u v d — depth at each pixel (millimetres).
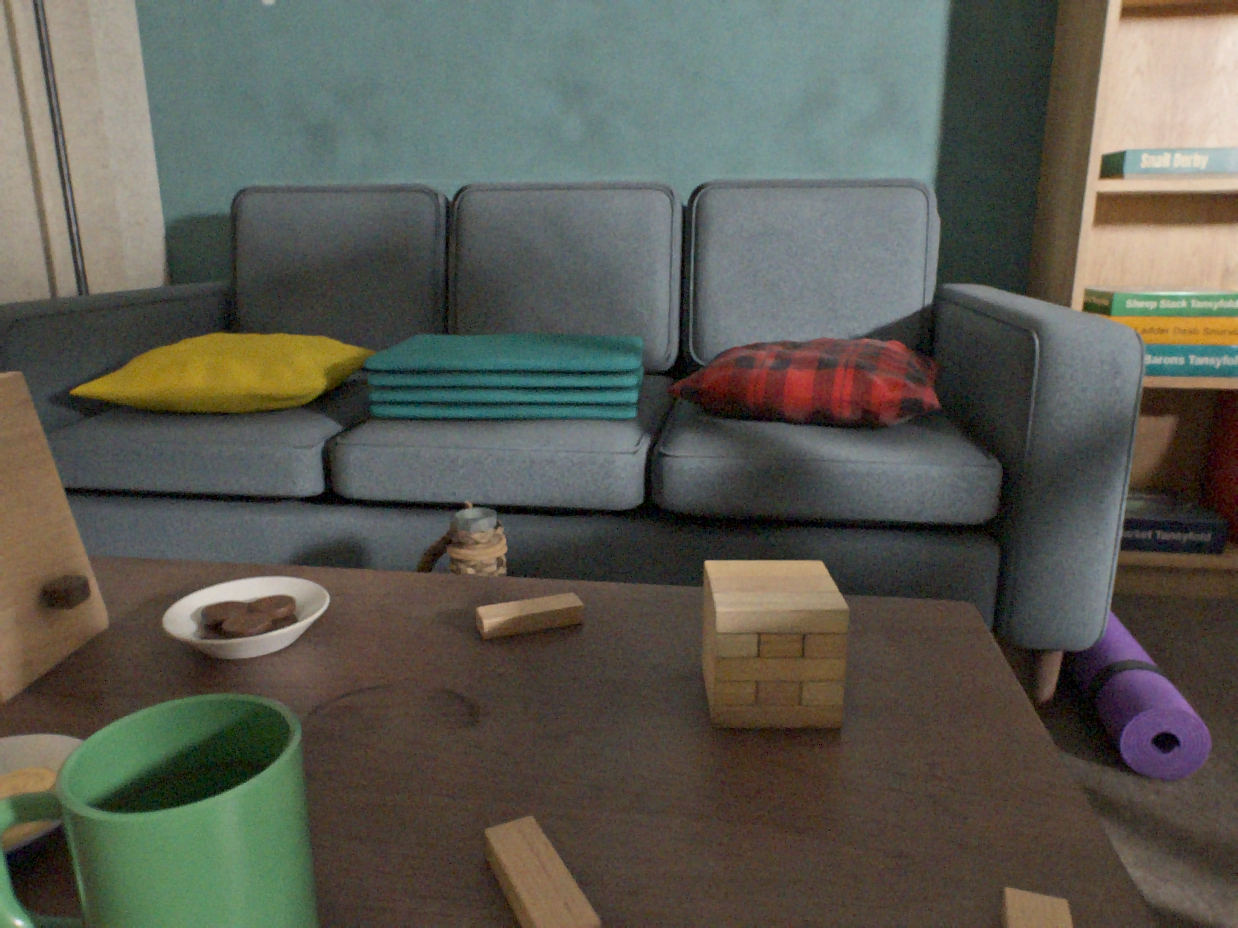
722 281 1728
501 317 1798
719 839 425
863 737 509
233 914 313
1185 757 1185
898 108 1893
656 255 1757
